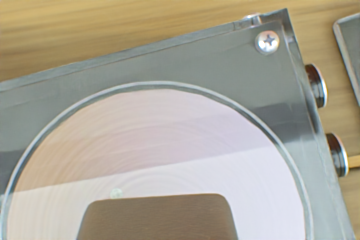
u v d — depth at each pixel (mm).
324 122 300
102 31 296
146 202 141
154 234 126
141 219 133
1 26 293
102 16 297
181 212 135
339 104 301
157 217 133
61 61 294
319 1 304
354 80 295
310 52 302
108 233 127
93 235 127
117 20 297
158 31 298
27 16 294
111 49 296
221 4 301
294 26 303
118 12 297
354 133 301
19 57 293
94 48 295
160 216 134
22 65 293
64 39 295
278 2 303
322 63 302
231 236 124
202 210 136
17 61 293
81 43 295
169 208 138
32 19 294
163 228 128
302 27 303
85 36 296
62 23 295
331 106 301
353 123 301
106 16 297
